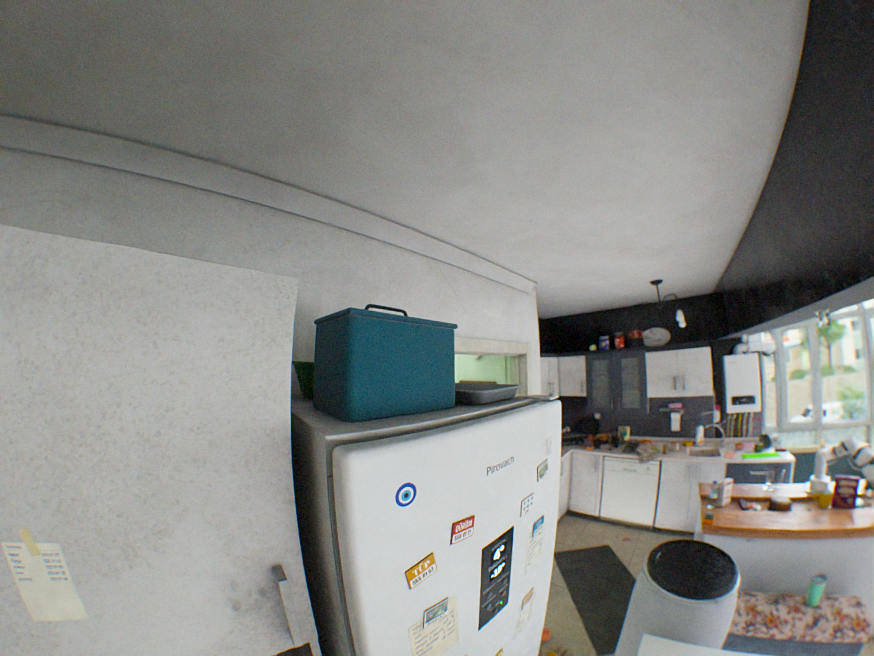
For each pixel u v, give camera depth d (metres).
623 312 3.049
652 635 0.518
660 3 0.245
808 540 0.491
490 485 0.478
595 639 0.912
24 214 0.259
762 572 0.612
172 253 0.626
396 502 0.333
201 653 0.150
